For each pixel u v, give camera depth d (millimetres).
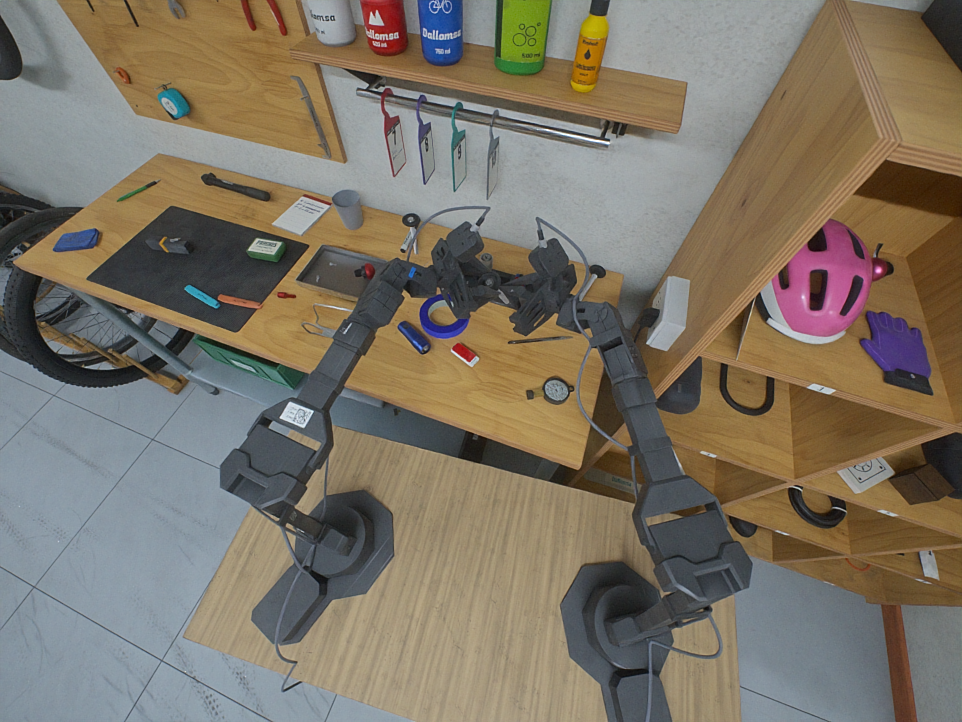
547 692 696
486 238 1112
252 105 1018
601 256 1050
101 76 1141
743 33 596
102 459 1654
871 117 354
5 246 1355
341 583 773
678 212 873
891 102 367
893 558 1101
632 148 796
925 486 807
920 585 1250
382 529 827
